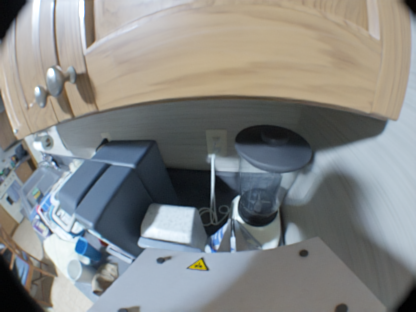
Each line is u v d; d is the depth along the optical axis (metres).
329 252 0.053
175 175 0.579
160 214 0.264
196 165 0.556
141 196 0.291
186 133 0.475
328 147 0.234
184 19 0.054
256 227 0.317
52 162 0.703
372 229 0.089
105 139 0.526
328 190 0.222
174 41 0.062
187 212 0.269
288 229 0.397
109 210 0.190
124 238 0.215
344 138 0.181
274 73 0.066
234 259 0.072
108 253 0.334
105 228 0.172
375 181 0.104
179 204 0.524
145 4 0.051
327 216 0.208
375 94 0.053
